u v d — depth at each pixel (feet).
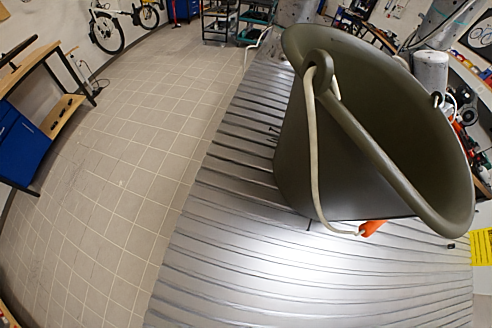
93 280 2.532
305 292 0.749
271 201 0.968
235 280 0.765
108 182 3.594
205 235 0.855
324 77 0.233
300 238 0.884
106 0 3.552
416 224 0.957
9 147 1.806
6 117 1.537
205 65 5.930
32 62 1.649
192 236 0.881
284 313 0.723
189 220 0.881
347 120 0.241
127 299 2.519
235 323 0.677
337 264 0.823
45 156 3.644
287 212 0.946
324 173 0.480
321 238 0.890
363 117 0.903
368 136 0.227
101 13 3.180
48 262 2.368
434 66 0.539
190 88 5.223
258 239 0.873
